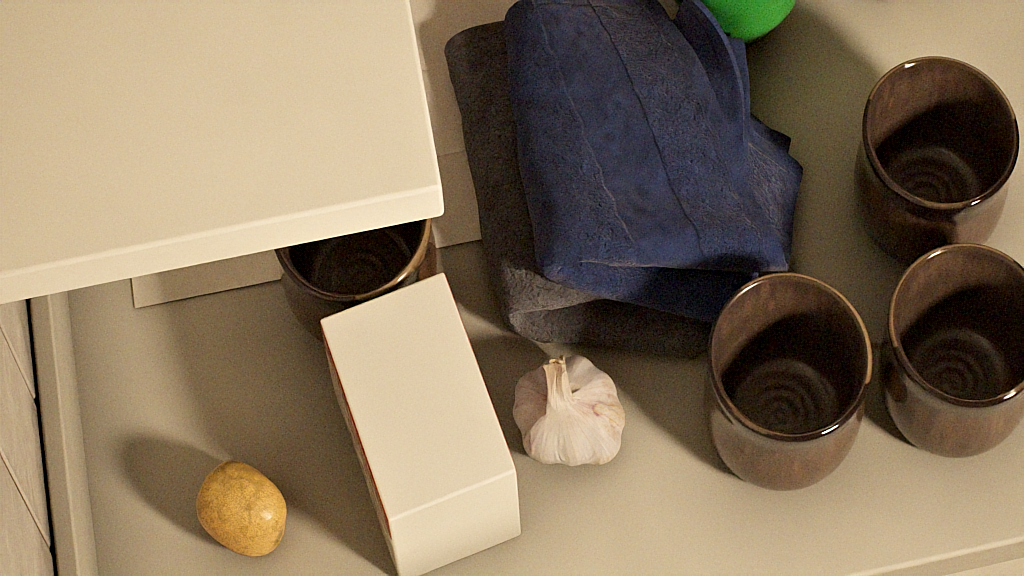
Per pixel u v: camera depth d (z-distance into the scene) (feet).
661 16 4.691
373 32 3.182
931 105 4.572
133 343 4.581
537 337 4.513
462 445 4.180
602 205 4.422
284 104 3.145
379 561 4.399
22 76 3.174
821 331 4.402
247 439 4.499
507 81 4.673
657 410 4.497
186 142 3.128
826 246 4.616
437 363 4.240
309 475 4.468
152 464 4.485
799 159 4.689
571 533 4.409
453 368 4.236
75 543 4.185
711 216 4.430
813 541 4.388
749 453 4.278
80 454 4.427
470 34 4.741
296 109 3.141
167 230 3.080
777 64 4.772
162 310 4.606
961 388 4.460
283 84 3.156
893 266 4.595
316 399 4.526
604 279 4.418
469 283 4.608
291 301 4.455
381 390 4.224
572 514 4.423
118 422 4.519
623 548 4.395
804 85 4.752
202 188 3.101
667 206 4.437
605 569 4.380
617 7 4.724
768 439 4.188
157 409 4.527
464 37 4.738
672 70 4.571
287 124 3.133
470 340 4.563
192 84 3.161
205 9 3.204
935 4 4.815
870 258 4.603
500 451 4.174
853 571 4.363
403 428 4.195
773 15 4.617
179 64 3.173
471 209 4.664
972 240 4.466
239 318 4.595
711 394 4.293
